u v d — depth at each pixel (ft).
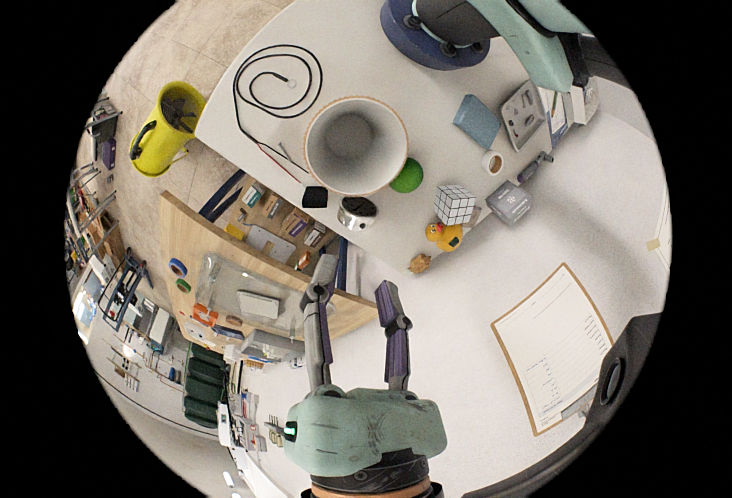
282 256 2.812
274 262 0.991
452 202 0.895
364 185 0.622
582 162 0.661
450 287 1.389
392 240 1.259
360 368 1.543
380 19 0.351
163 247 0.662
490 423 0.496
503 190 1.058
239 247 0.836
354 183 0.636
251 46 0.330
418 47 0.397
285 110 0.615
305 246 2.814
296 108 0.622
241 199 2.052
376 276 2.134
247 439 1.413
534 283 0.853
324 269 0.332
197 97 1.284
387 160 0.625
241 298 1.073
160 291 4.280
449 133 0.810
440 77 0.592
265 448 1.331
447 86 0.626
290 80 0.520
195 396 2.959
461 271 1.385
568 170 0.807
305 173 0.845
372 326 1.766
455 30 0.254
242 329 1.509
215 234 0.736
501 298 1.011
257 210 2.224
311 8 0.261
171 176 2.114
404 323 0.311
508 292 0.989
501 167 0.921
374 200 1.027
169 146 1.164
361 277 2.326
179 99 0.994
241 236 2.306
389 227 1.178
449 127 0.786
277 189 0.865
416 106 0.700
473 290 1.219
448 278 1.447
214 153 2.293
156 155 1.057
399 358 0.236
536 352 0.576
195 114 1.488
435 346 1.192
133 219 2.013
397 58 0.521
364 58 0.511
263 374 2.967
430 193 1.056
